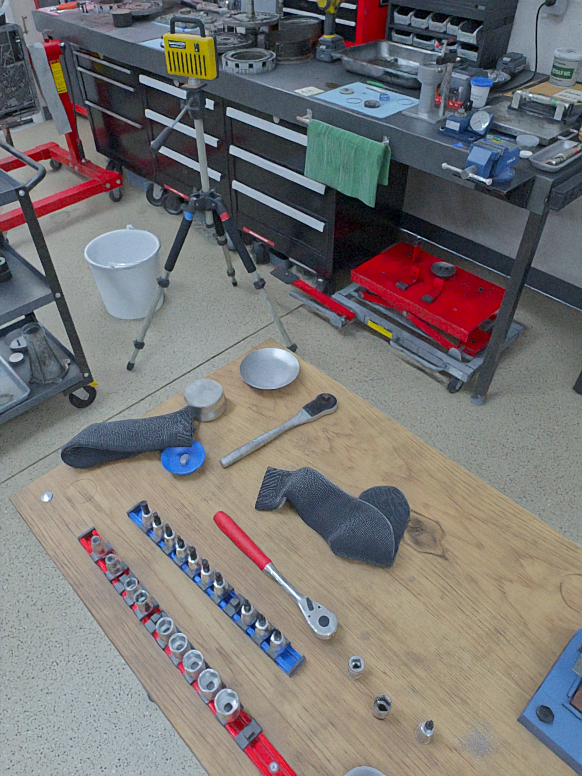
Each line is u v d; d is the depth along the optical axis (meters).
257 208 2.491
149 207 3.199
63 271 2.733
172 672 0.609
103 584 0.682
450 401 2.091
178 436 0.811
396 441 0.841
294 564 0.700
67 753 1.288
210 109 2.382
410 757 0.550
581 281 2.421
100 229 3.024
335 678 0.604
